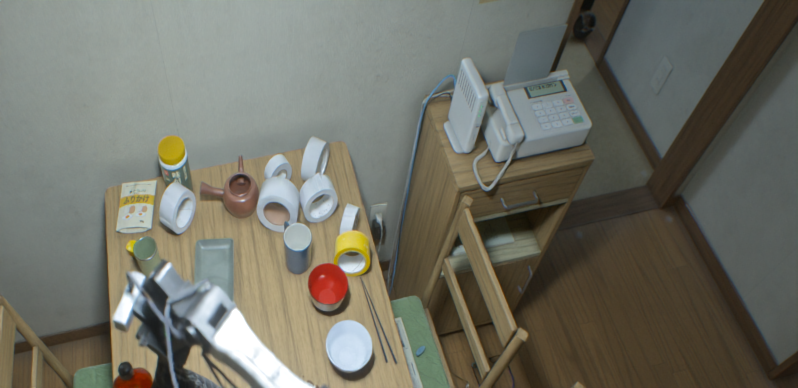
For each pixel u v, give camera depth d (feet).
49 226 5.890
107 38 4.532
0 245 5.934
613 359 7.315
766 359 7.190
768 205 6.883
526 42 5.009
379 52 5.207
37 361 5.025
